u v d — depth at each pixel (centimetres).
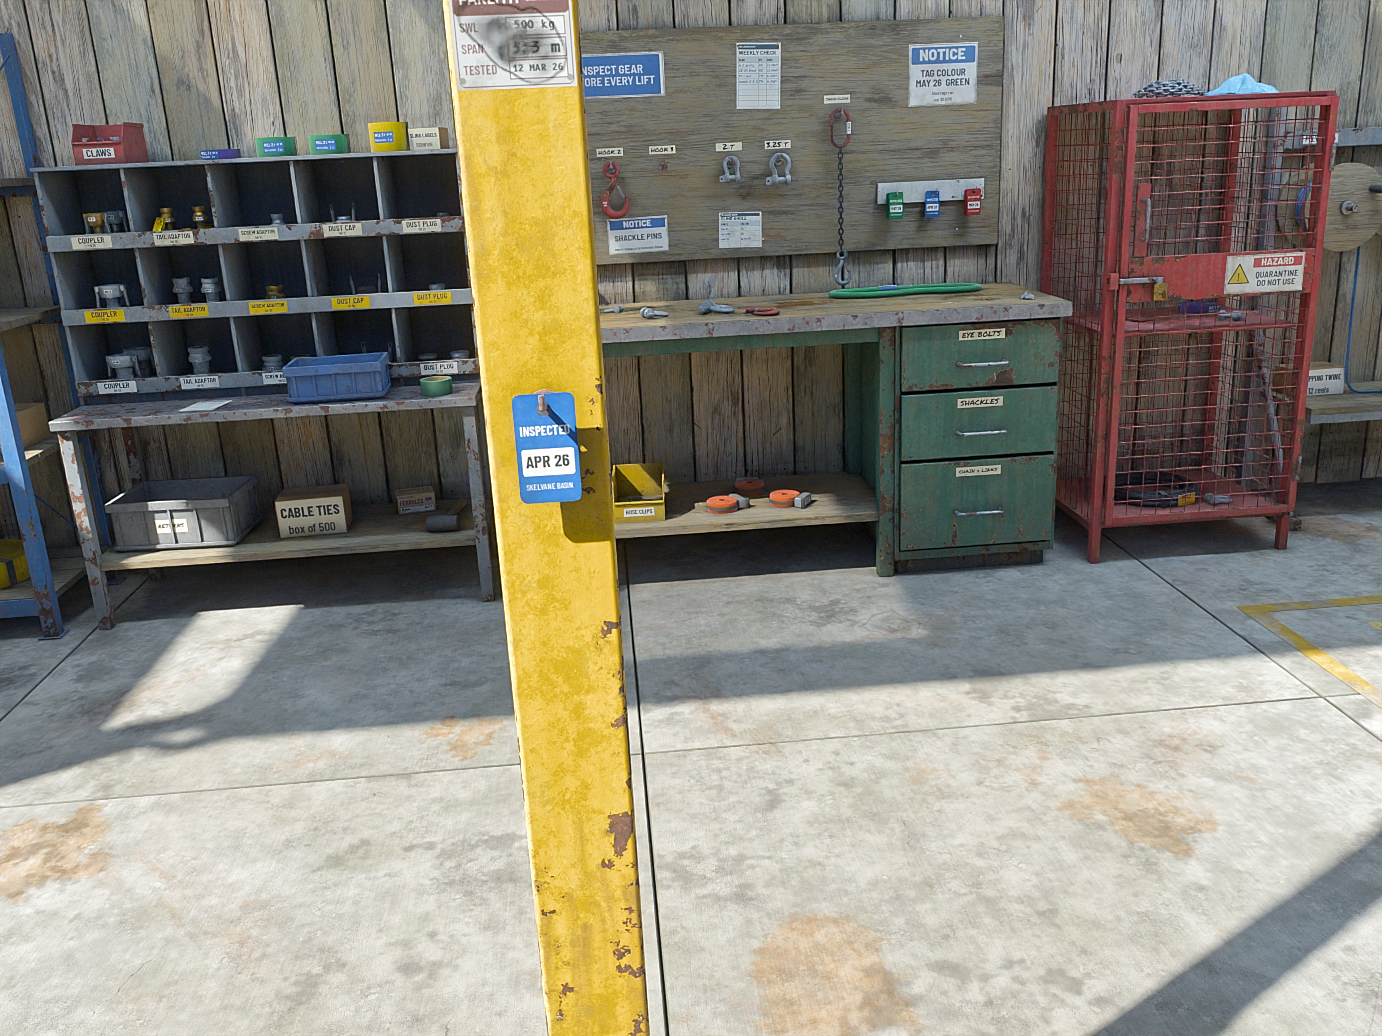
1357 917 221.3
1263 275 381.2
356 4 390.4
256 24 389.3
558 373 97.0
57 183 381.2
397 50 395.6
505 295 94.8
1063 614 366.6
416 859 253.5
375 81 397.8
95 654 370.1
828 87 408.3
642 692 326.9
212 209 375.3
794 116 410.0
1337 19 420.5
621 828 110.0
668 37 398.9
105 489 429.6
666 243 418.6
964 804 264.8
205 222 403.3
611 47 398.2
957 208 424.4
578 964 113.9
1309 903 225.9
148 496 416.4
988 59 410.4
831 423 447.1
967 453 391.4
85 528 378.9
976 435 385.2
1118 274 376.4
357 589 416.2
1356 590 374.8
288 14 389.4
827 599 387.4
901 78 409.6
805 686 326.0
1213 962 211.2
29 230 401.6
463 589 411.5
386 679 342.6
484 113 90.6
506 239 93.5
